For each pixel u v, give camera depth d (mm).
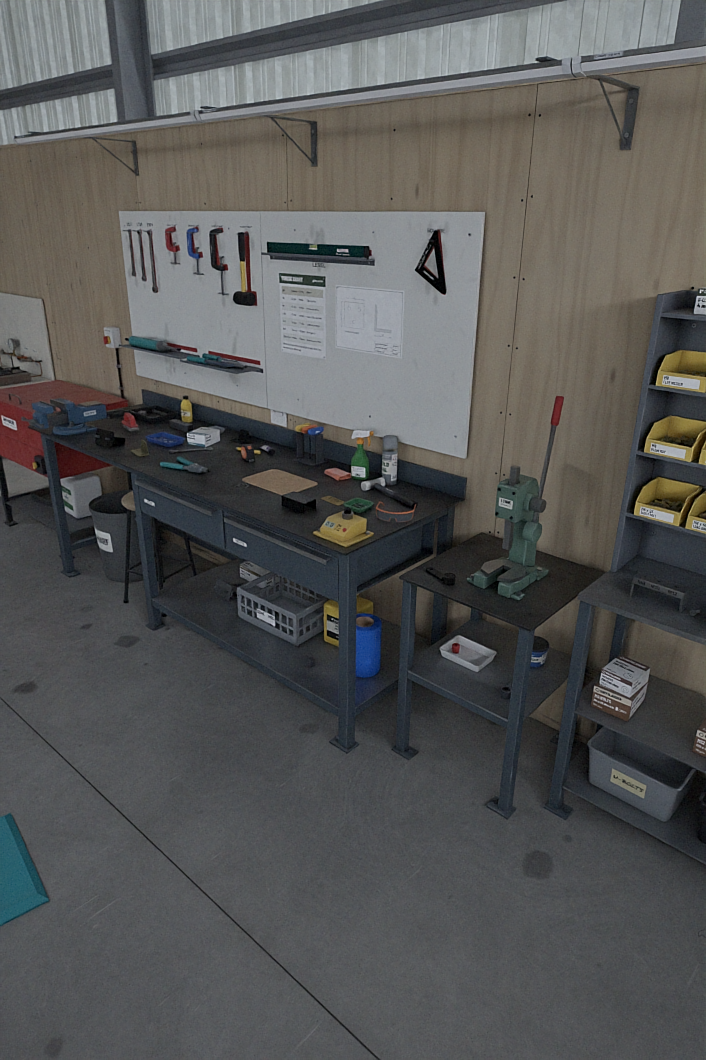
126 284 4236
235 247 3457
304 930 2179
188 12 3606
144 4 3677
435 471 3053
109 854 2432
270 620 3342
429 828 2548
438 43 2770
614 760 2456
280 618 3293
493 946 2136
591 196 2312
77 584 4209
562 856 2441
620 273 2321
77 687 3291
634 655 2688
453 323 2757
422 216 2712
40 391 4702
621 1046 1881
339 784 2742
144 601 4031
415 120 2657
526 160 2421
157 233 3835
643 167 2185
